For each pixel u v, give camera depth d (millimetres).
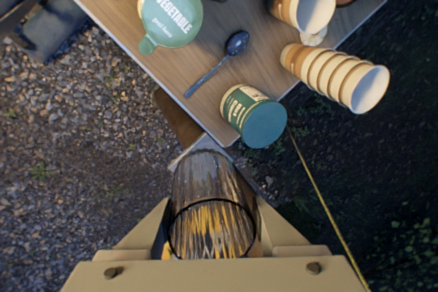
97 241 1715
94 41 1116
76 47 1103
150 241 161
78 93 1193
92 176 1448
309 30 506
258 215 190
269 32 589
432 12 1872
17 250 1500
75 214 1532
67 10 951
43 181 1345
